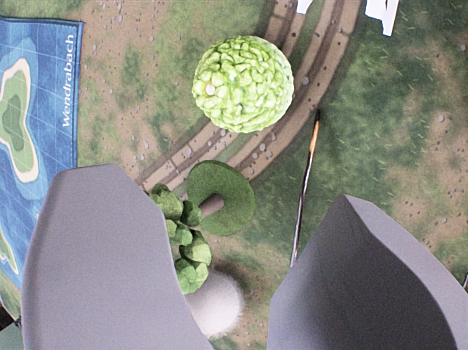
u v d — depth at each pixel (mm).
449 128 216
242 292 366
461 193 225
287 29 252
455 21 188
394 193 254
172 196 241
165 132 342
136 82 339
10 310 944
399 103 230
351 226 95
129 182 76
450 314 60
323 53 245
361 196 268
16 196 569
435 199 238
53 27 370
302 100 266
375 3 153
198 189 341
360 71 237
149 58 322
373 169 256
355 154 260
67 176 73
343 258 94
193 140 329
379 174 255
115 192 71
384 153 248
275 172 299
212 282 327
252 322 375
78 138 415
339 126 259
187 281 239
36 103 438
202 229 361
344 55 238
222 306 325
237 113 233
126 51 332
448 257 245
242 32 270
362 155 257
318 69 251
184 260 240
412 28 207
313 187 286
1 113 507
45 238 53
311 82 258
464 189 223
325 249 107
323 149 271
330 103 256
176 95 321
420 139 230
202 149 327
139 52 325
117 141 380
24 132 480
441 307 61
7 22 420
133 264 53
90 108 386
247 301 367
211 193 334
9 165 546
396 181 250
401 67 221
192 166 340
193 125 323
